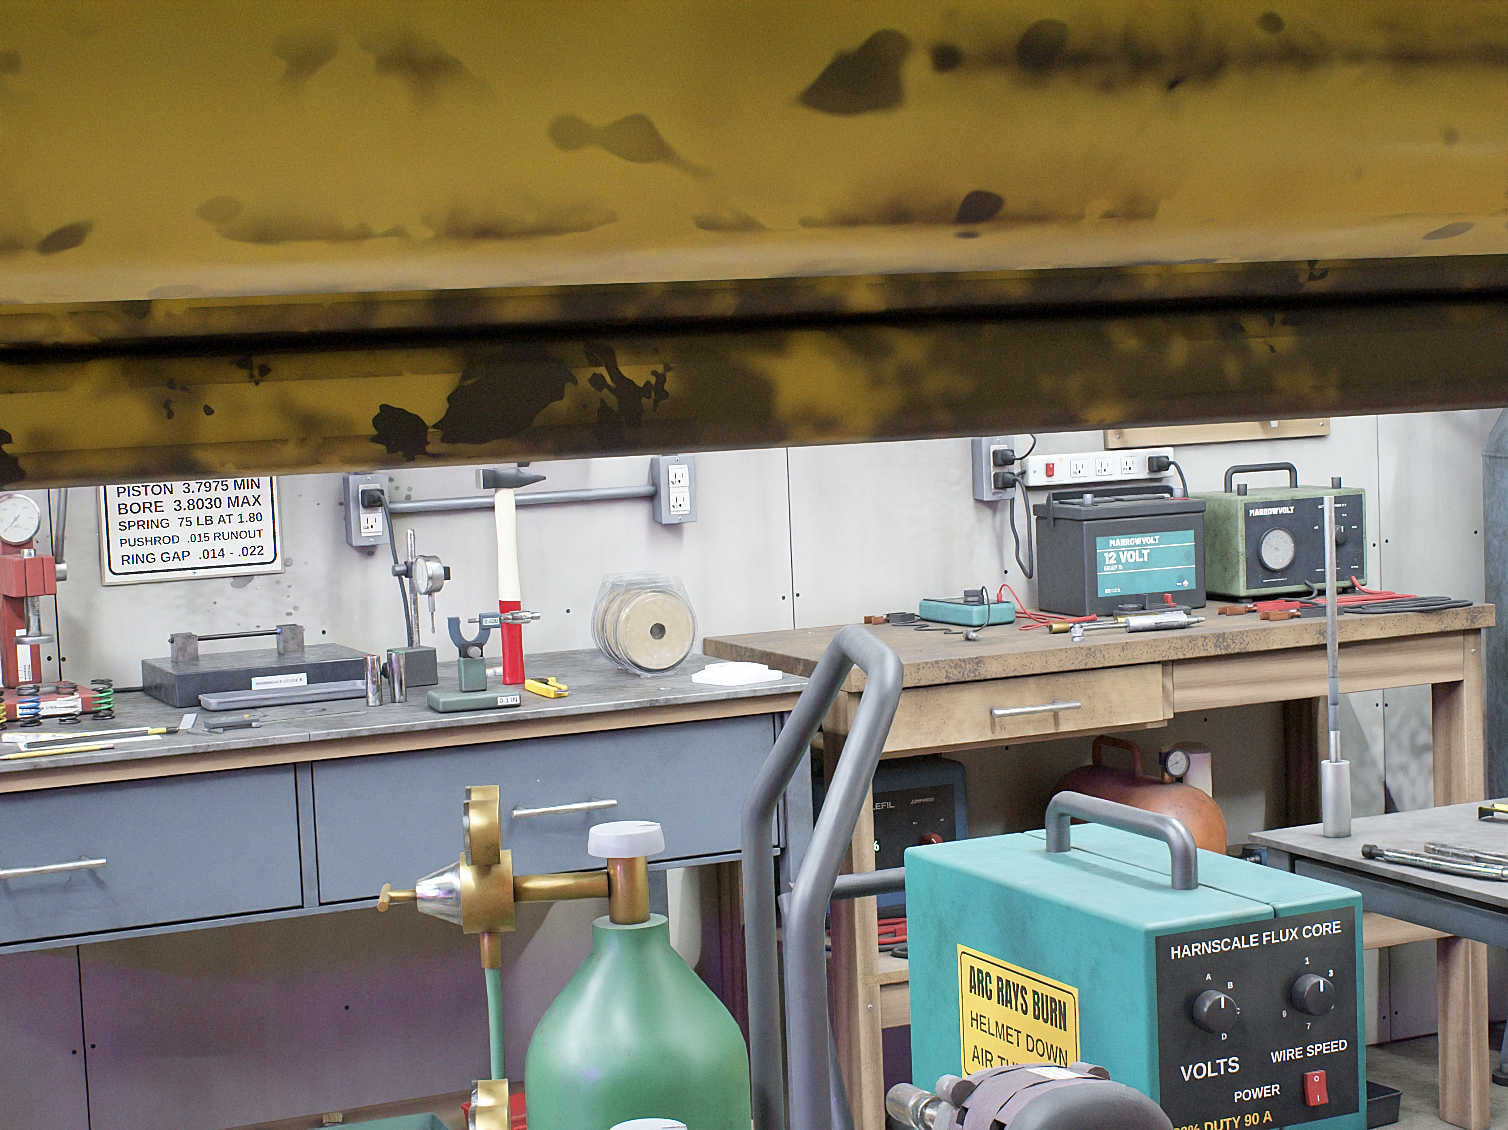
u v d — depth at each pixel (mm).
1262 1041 2144
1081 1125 1026
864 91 80
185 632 4131
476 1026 4366
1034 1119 1027
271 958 4217
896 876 2612
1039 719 4152
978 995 2340
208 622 4145
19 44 72
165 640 4118
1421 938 4520
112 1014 4117
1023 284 155
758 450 4517
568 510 4381
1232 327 159
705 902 4524
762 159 80
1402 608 4423
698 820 3829
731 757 3845
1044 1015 2239
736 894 4454
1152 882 2250
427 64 75
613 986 2093
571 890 2117
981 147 82
